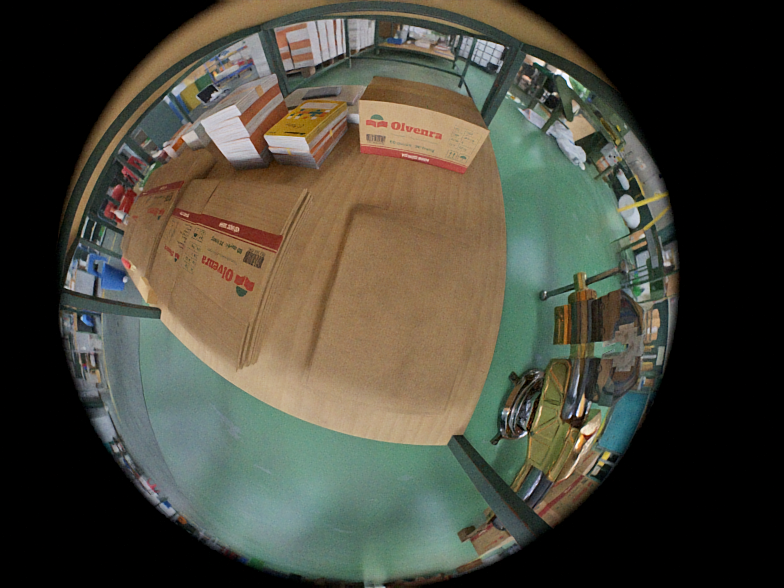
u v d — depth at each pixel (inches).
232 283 13.19
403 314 15.24
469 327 15.68
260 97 11.77
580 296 12.46
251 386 14.32
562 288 17.46
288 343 15.41
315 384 13.94
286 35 17.67
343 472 17.40
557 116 24.82
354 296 15.55
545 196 28.09
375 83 13.48
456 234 16.94
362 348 14.66
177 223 14.81
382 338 14.84
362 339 14.82
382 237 16.64
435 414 13.36
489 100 18.72
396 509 14.34
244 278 13.28
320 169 19.38
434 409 13.35
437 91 13.42
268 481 15.61
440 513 12.82
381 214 17.31
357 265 16.10
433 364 14.31
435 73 43.31
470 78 46.45
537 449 8.86
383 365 14.36
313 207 18.22
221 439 17.30
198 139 19.85
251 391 14.19
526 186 28.24
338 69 42.20
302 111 15.78
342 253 17.15
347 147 20.21
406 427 13.65
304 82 29.30
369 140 17.63
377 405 13.70
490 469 6.50
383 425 13.75
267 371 14.77
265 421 19.24
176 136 18.92
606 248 26.27
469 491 14.48
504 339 21.86
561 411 9.10
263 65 30.30
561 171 31.91
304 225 17.78
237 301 12.88
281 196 14.87
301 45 24.27
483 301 16.18
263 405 19.87
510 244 25.01
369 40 45.30
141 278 14.29
